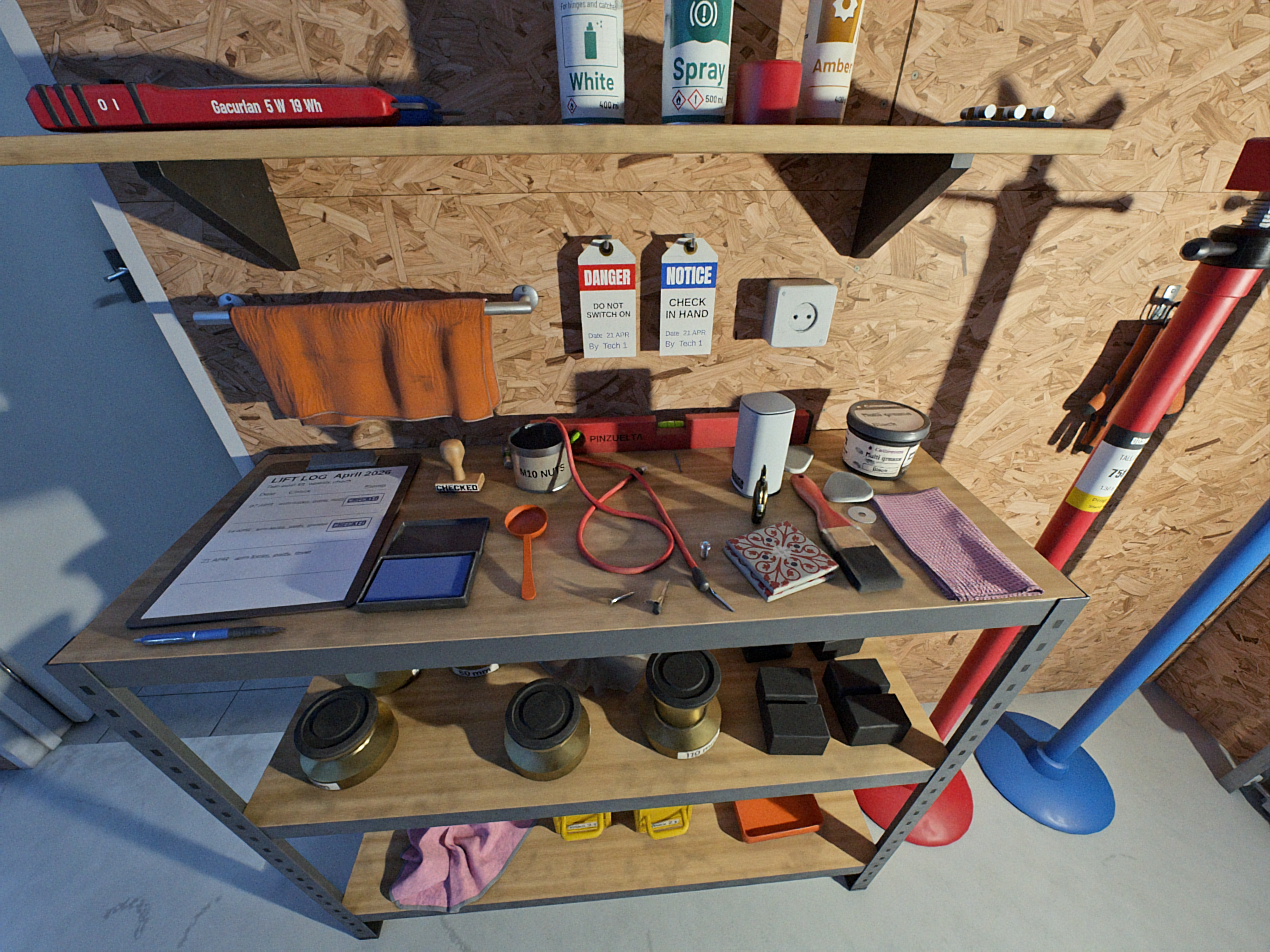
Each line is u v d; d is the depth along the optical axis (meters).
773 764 0.727
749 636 0.501
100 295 1.390
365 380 0.652
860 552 0.545
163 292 0.629
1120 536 1.042
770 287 0.676
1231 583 0.811
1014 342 0.765
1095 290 0.727
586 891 0.911
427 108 0.442
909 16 0.532
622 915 0.988
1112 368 0.805
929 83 0.568
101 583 1.374
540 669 0.865
